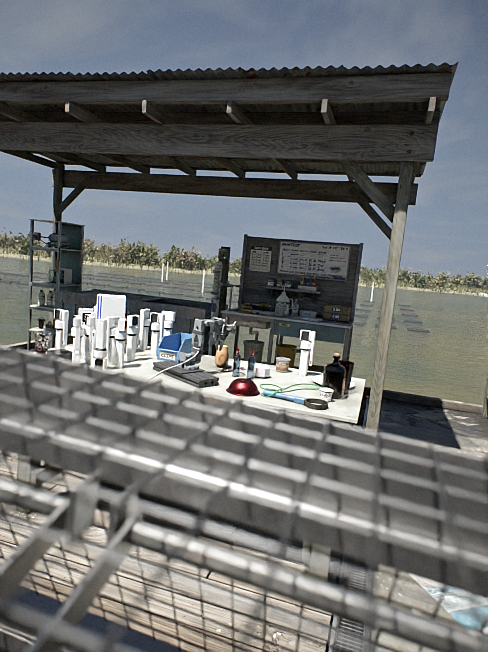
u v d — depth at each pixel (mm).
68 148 4081
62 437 349
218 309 5435
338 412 2053
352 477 299
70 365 352
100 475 342
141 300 5729
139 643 513
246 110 3988
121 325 2426
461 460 279
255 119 3971
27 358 363
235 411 317
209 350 5378
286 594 292
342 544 294
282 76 3272
